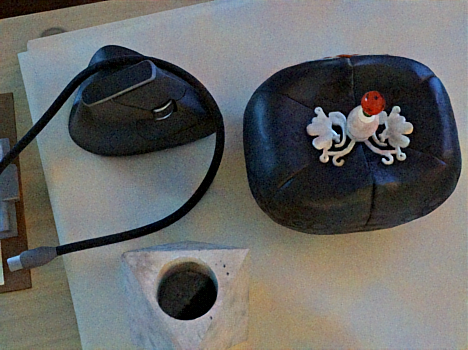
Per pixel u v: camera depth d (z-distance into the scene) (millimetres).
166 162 632
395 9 680
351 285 605
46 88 649
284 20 674
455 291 606
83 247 598
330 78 575
